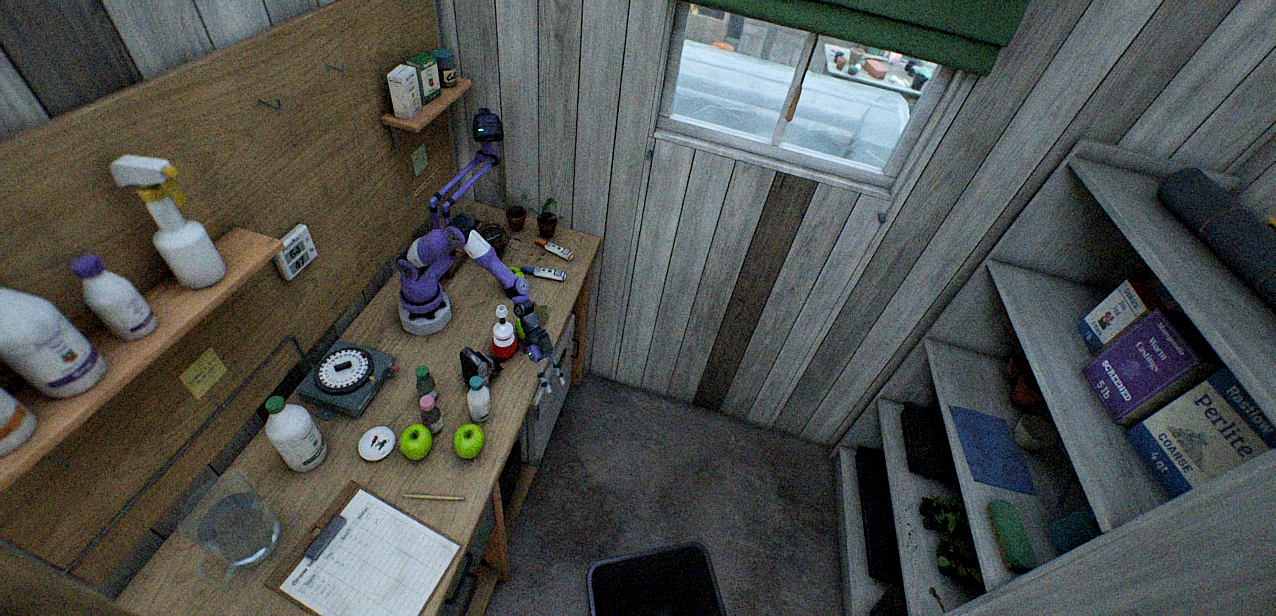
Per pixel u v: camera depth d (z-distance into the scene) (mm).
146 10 777
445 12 1521
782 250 1774
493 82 1631
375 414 1266
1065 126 1311
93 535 876
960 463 1445
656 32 1410
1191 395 1010
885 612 1709
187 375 978
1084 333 1336
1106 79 1225
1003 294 1432
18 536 765
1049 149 1357
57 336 677
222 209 966
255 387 1155
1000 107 1320
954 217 1542
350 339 1407
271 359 1182
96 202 759
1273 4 1069
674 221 1807
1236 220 1003
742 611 1890
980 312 1668
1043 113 1304
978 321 1693
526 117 1684
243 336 1087
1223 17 1102
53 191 705
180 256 832
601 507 2079
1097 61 1206
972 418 1565
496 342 1386
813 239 1714
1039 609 1174
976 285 1607
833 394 2187
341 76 1182
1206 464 974
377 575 1024
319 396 1228
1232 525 840
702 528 2080
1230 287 964
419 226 1689
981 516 1340
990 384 1677
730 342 2137
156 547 1023
